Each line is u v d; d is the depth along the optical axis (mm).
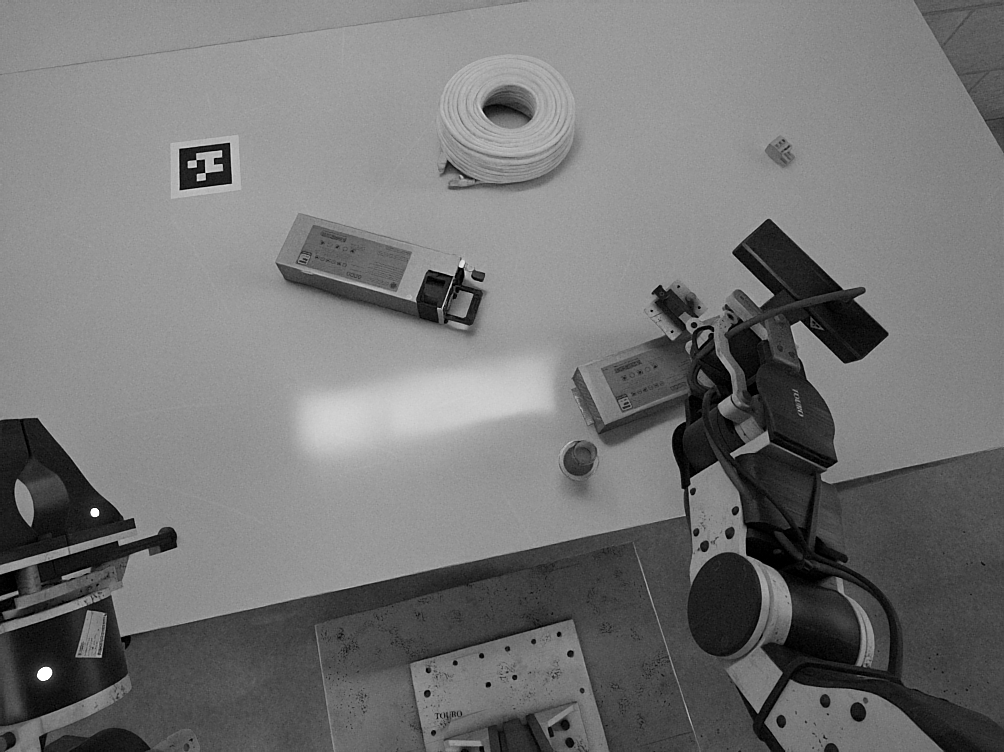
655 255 757
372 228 763
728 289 743
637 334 722
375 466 665
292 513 646
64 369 695
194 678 1237
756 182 796
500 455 671
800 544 363
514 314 728
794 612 335
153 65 843
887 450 680
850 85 852
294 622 1275
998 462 1413
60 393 686
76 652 303
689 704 1236
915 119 835
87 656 306
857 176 802
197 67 843
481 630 838
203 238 755
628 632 841
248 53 853
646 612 850
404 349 710
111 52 836
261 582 623
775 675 313
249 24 840
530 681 809
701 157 808
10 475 313
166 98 825
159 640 1260
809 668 318
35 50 812
